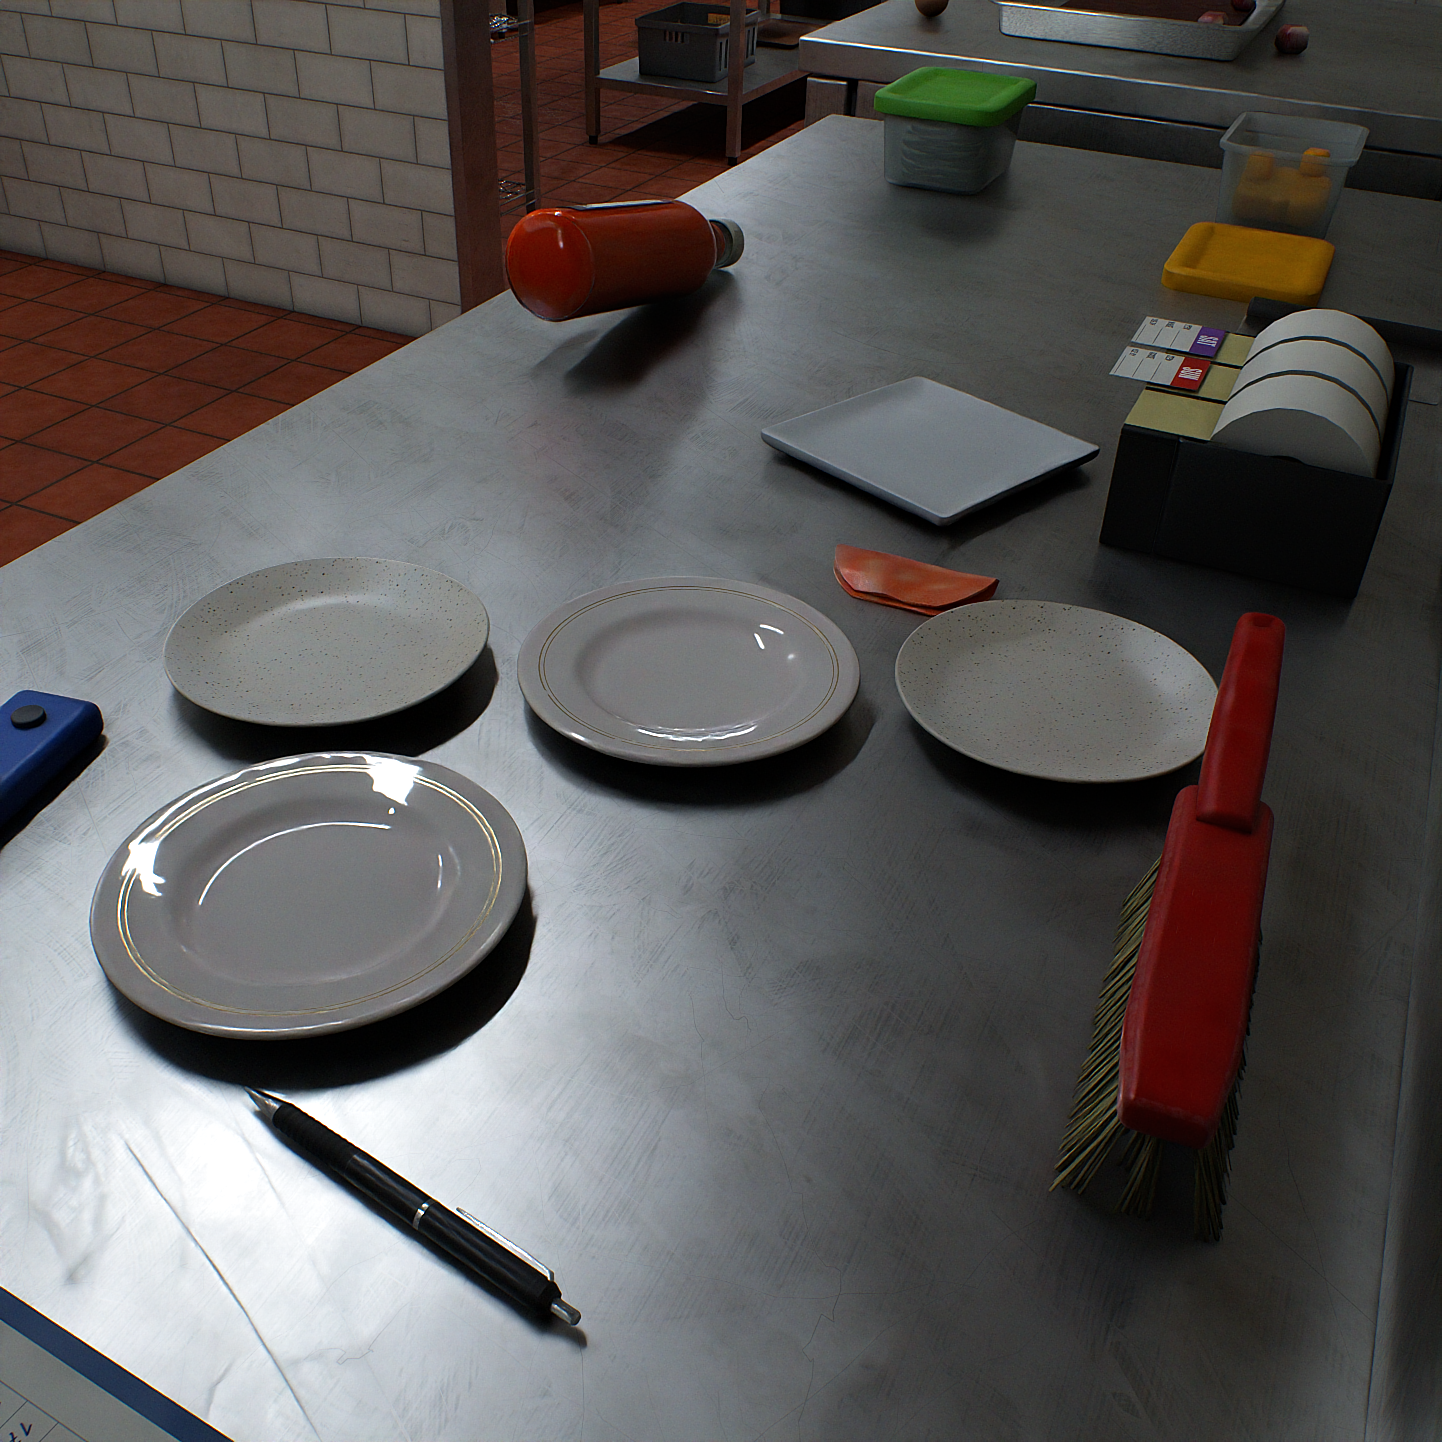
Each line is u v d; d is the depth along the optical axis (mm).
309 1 3029
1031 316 1121
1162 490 786
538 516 821
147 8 3209
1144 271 1222
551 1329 414
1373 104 1523
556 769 629
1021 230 1306
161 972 502
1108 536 813
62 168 3561
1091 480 884
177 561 766
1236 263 1214
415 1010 512
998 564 793
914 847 594
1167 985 451
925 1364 409
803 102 5495
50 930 538
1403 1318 389
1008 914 563
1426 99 1555
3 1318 407
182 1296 418
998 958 543
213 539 787
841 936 550
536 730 652
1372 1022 522
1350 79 1628
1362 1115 487
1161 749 639
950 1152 469
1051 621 720
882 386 995
